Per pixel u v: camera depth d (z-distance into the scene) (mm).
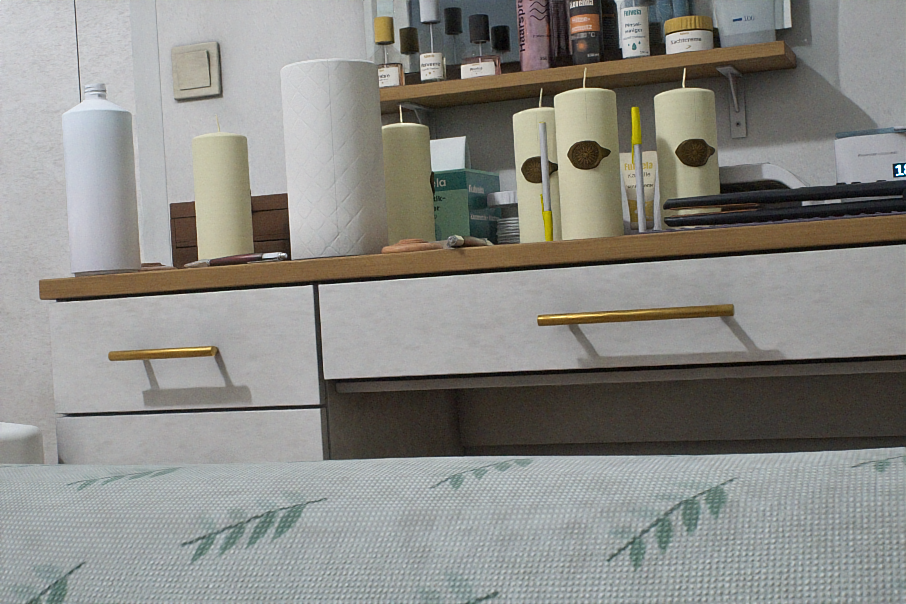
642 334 1461
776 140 1869
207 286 1636
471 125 2017
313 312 1592
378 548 344
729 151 1890
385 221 1670
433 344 1542
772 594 303
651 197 1844
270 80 2127
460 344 1531
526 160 1721
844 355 1391
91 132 1708
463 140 1926
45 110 4513
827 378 1819
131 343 1675
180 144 2183
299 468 396
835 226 1389
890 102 1818
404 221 1782
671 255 1447
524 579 324
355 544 347
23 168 4547
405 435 1813
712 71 1844
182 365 1652
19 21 4541
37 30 4518
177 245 1968
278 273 1604
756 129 1878
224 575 351
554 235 1717
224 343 1632
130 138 1743
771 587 304
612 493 341
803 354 1405
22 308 4559
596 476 353
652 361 1458
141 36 2204
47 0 4503
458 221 1872
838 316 1392
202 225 1776
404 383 1596
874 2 1822
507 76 1871
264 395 1615
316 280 1588
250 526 362
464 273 1660
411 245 1595
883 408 1796
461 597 326
